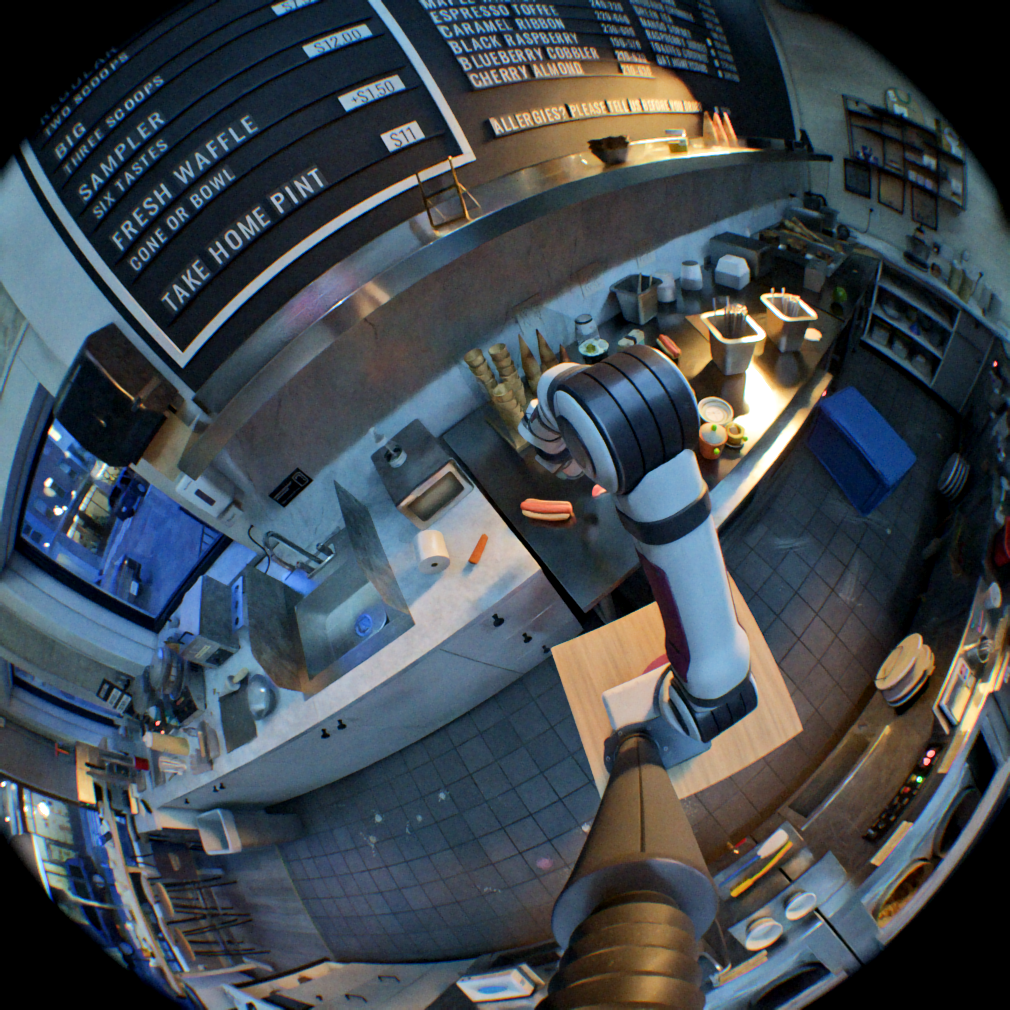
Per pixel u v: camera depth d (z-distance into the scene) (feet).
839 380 4.911
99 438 1.330
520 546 2.711
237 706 2.845
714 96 1.807
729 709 0.755
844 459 3.789
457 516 3.119
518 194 1.949
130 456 1.670
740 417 2.487
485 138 1.927
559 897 0.180
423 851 3.623
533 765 4.069
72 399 1.040
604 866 0.190
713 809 2.711
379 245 2.270
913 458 2.651
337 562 3.415
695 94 1.798
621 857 0.196
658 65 1.423
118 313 1.306
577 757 3.927
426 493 3.023
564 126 2.022
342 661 2.733
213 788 2.717
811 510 4.201
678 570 0.599
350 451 3.368
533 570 2.558
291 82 0.861
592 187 1.825
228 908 2.533
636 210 2.982
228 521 2.678
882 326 4.053
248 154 1.182
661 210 3.089
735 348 2.433
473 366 2.890
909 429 3.522
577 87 1.671
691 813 2.816
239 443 2.640
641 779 0.480
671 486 0.539
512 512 2.912
